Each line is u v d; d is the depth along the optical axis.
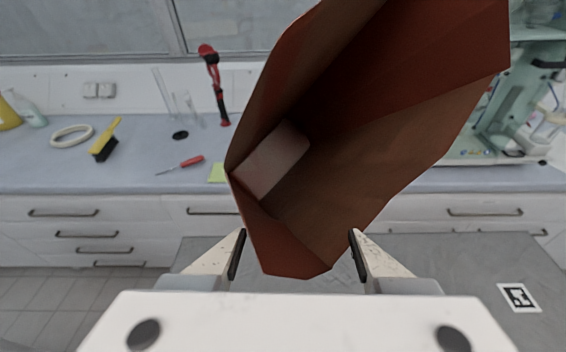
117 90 1.277
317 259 0.120
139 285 1.462
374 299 0.053
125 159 0.974
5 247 1.248
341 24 0.123
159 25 1.249
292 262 0.100
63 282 1.486
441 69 0.155
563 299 0.588
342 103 0.267
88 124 1.197
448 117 0.146
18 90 1.292
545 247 1.169
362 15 0.131
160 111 1.262
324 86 0.266
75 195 0.969
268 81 0.107
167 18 1.219
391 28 0.159
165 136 1.097
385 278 0.075
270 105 0.167
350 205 0.147
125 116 1.251
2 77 1.301
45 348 1.230
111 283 1.475
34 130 1.164
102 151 0.974
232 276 0.086
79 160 0.975
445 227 1.065
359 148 0.230
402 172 0.140
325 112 0.317
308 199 0.220
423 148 0.146
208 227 1.092
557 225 1.042
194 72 1.274
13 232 1.146
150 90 1.272
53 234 1.153
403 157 0.158
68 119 1.241
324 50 0.145
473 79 0.146
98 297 1.414
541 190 0.842
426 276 0.638
